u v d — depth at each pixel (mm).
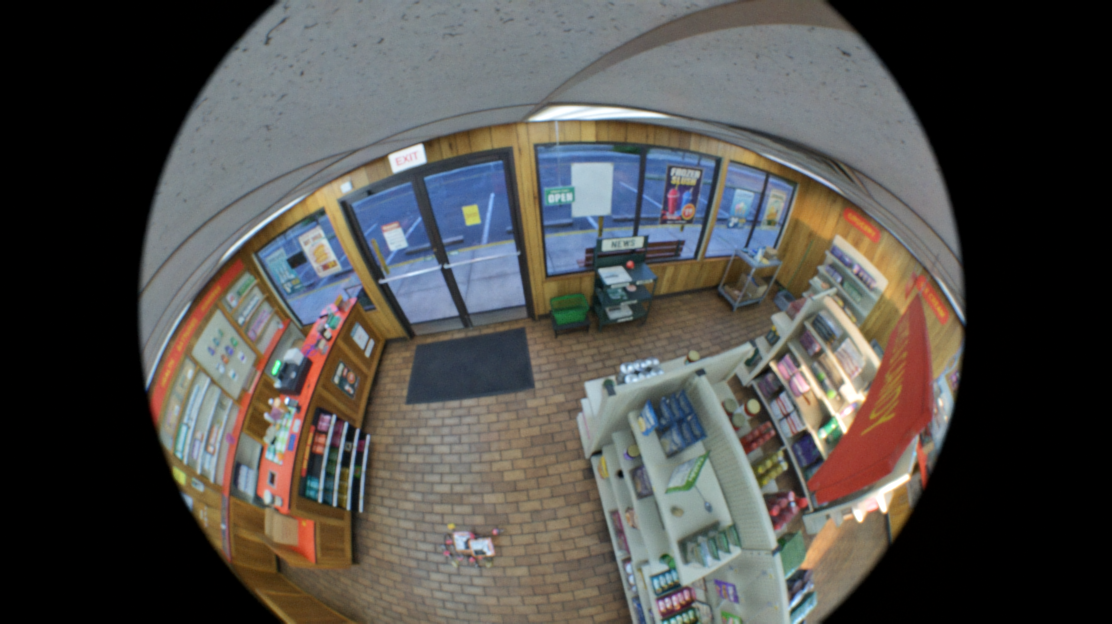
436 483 1640
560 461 1828
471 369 2602
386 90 140
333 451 1279
